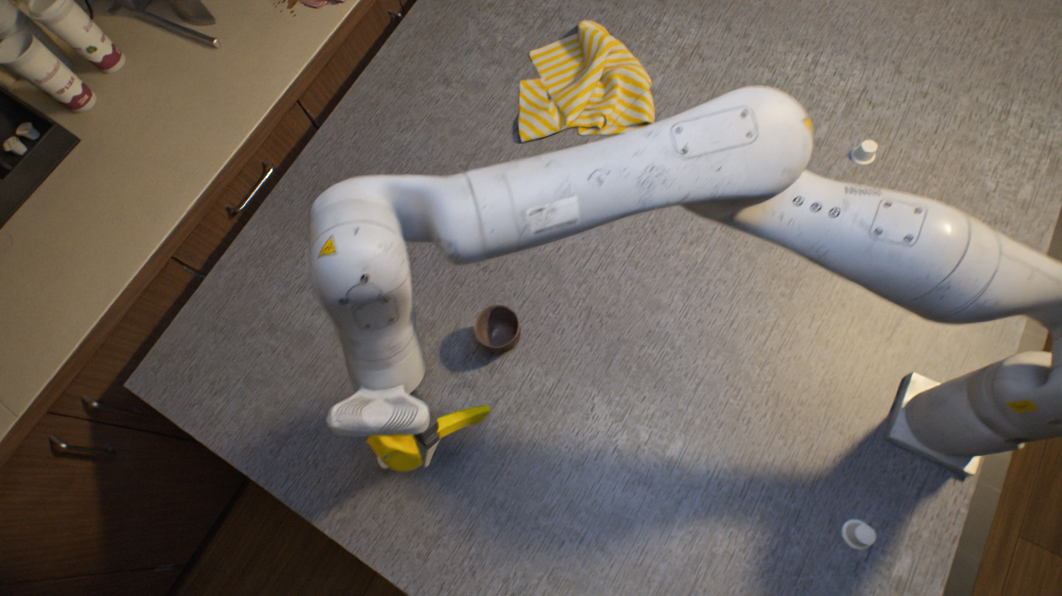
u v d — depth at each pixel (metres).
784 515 0.761
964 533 0.720
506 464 0.851
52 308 1.058
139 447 1.285
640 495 0.801
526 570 0.790
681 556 0.763
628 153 0.397
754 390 0.829
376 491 0.870
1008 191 0.875
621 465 0.821
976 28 0.995
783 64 1.038
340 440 0.911
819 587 0.723
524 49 1.164
